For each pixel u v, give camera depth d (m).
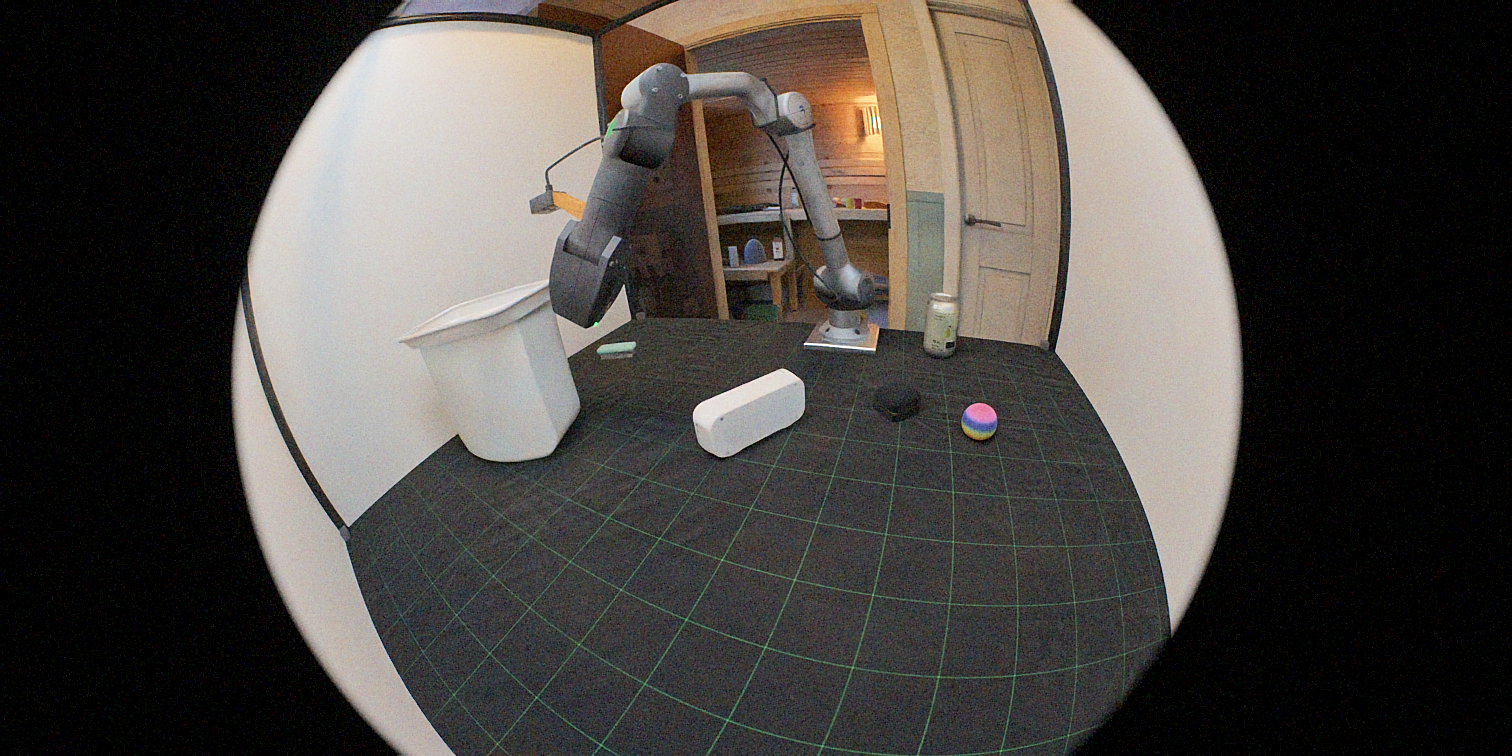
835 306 0.683
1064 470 0.313
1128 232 0.251
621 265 0.421
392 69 0.205
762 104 0.440
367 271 0.343
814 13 0.843
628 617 0.261
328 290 0.272
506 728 0.138
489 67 0.411
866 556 0.295
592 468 0.454
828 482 0.391
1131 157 0.179
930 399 0.505
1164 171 0.115
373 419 0.385
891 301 1.369
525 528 0.357
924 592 0.246
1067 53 0.198
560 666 0.209
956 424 0.442
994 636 0.184
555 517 0.375
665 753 0.147
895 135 1.030
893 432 0.451
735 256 2.998
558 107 0.626
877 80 0.940
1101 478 0.276
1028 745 0.077
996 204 1.049
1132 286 0.267
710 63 1.639
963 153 1.007
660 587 0.291
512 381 0.411
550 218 0.710
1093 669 0.099
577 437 0.523
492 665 0.194
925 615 0.226
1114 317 0.330
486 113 0.464
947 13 0.662
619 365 0.748
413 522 0.346
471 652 0.200
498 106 0.482
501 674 0.188
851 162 2.959
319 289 0.253
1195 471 0.112
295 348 0.219
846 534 0.323
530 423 0.444
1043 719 0.090
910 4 0.673
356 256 0.314
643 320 1.013
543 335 0.448
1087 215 0.371
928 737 0.128
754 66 1.752
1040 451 0.355
